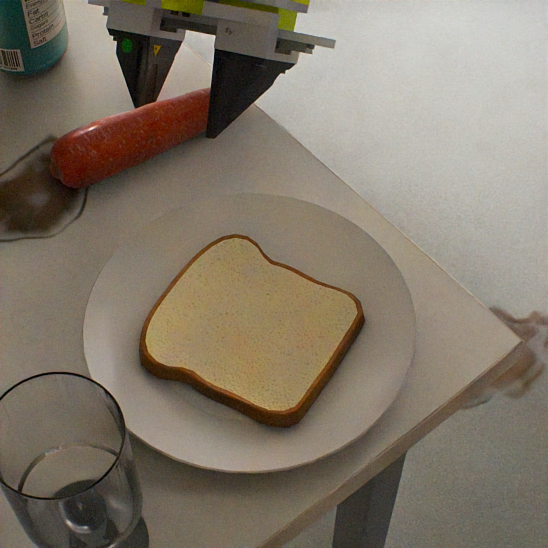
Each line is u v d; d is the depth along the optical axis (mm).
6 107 786
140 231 692
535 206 1686
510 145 1763
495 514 1379
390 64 1874
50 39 778
